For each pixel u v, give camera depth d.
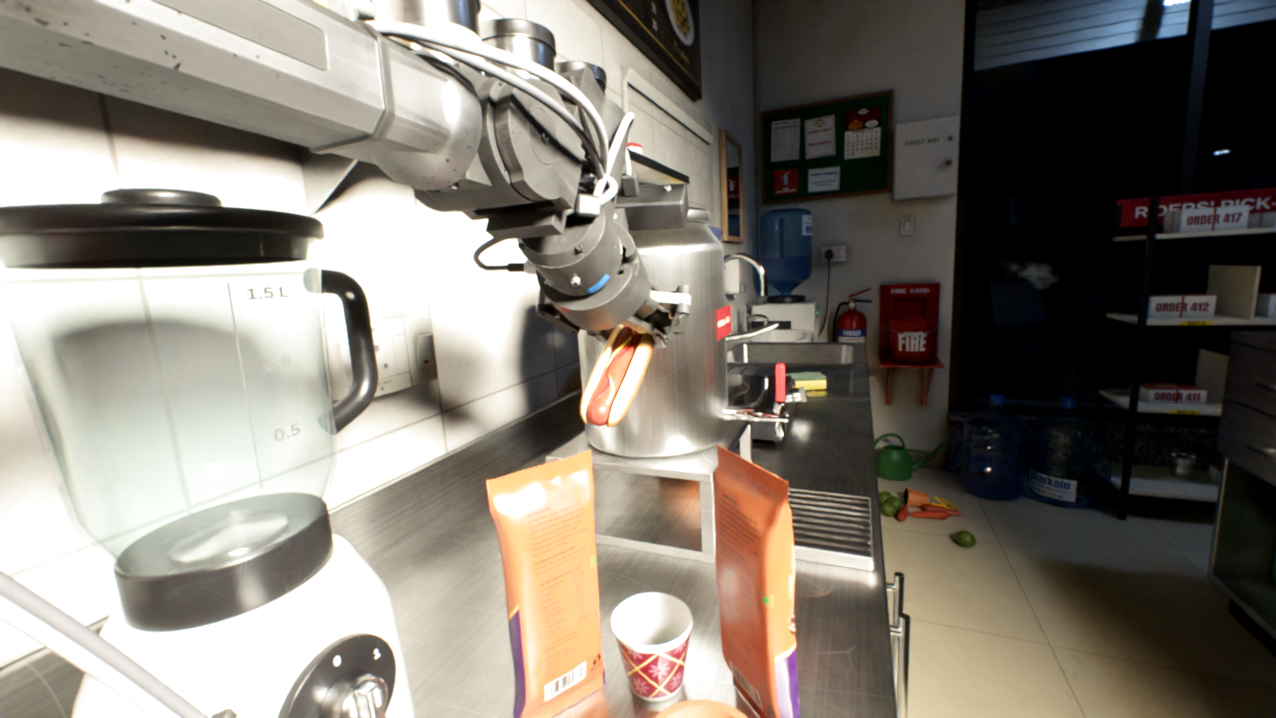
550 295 0.365
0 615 0.150
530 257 0.316
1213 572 1.628
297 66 0.152
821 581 0.521
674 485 0.741
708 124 1.969
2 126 0.348
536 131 0.242
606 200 0.299
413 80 0.191
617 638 0.387
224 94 0.147
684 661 0.391
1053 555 1.976
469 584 0.550
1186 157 2.228
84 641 0.162
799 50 2.731
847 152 2.707
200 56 0.133
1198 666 1.429
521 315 0.887
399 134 0.191
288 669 0.280
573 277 0.326
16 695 0.350
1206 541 2.010
